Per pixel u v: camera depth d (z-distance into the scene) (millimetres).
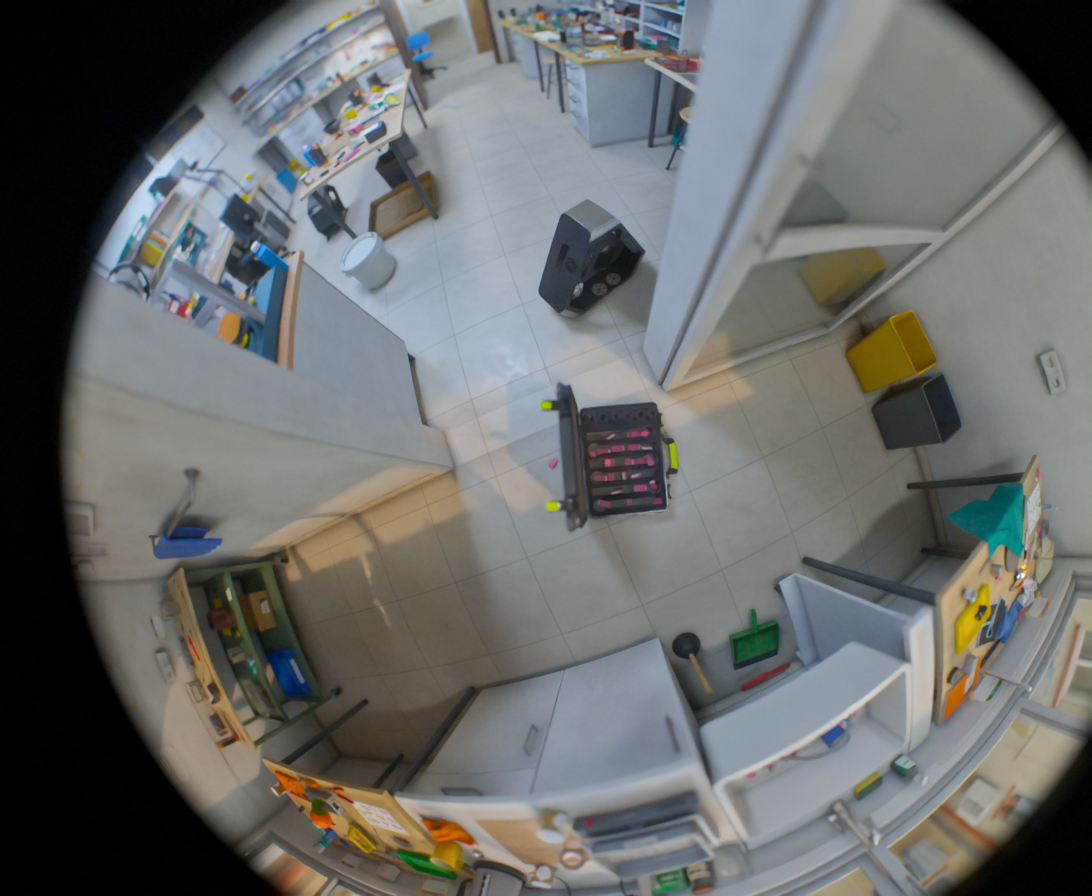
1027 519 541
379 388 1088
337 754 1100
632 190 1675
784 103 236
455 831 404
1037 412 589
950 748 332
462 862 353
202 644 462
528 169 1712
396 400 1203
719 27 180
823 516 1415
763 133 296
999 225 449
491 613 1344
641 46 1056
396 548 1376
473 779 578
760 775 645
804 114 222
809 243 564
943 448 1244
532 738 772
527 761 654
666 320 1042
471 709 1029
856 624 860
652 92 1350
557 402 1013
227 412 332
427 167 1753
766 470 1444
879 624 728
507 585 1365
